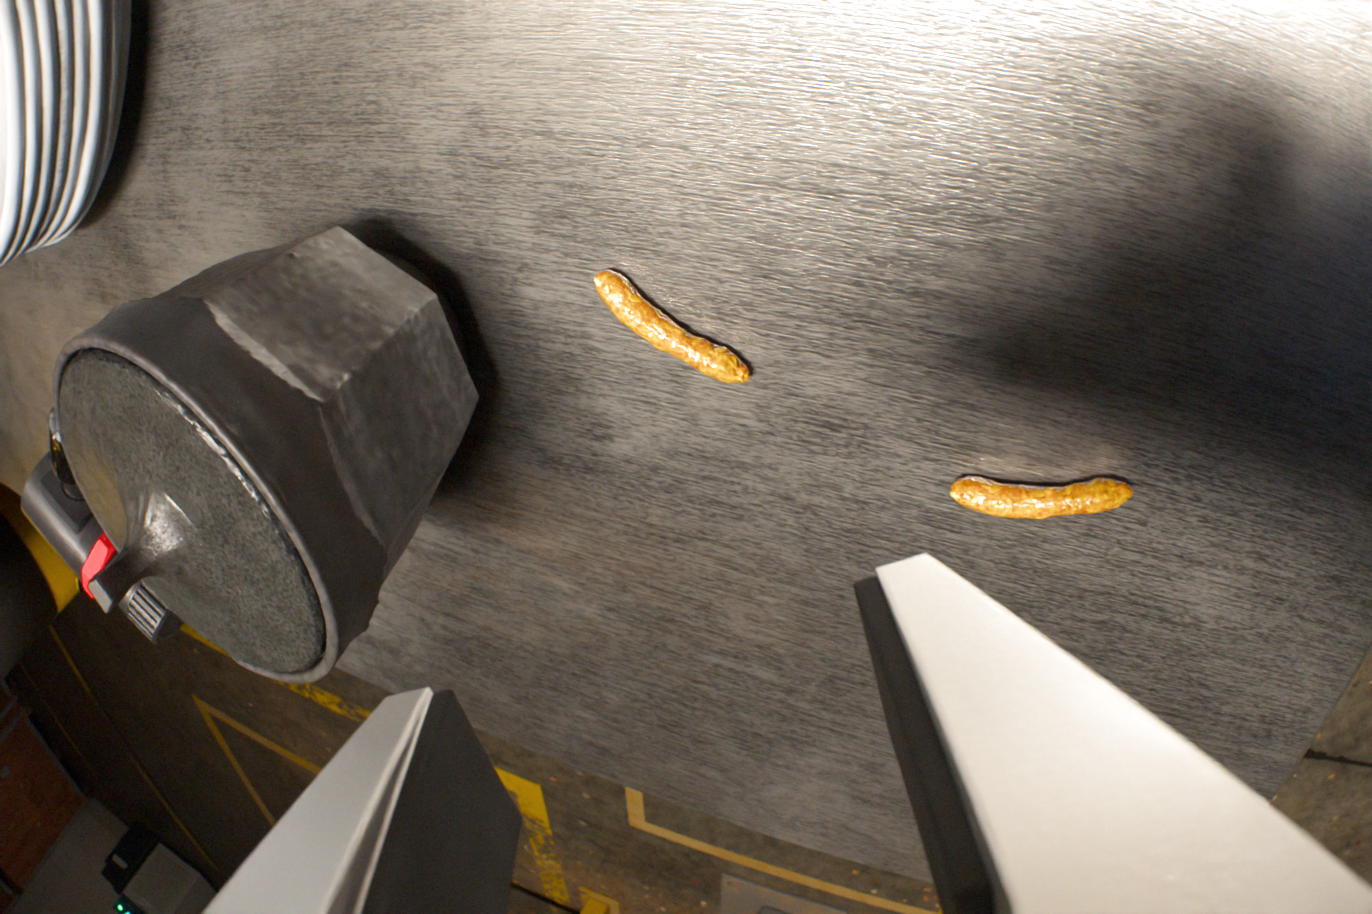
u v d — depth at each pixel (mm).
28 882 5271
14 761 5239
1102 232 145
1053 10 126
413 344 188
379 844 57
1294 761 189
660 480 223
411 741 68
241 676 2534
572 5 160
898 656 60
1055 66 132
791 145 161
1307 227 125
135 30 204
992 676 52
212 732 3038
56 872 5615
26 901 5281
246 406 148
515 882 2529
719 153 168
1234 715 190
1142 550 178
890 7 138
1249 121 120
